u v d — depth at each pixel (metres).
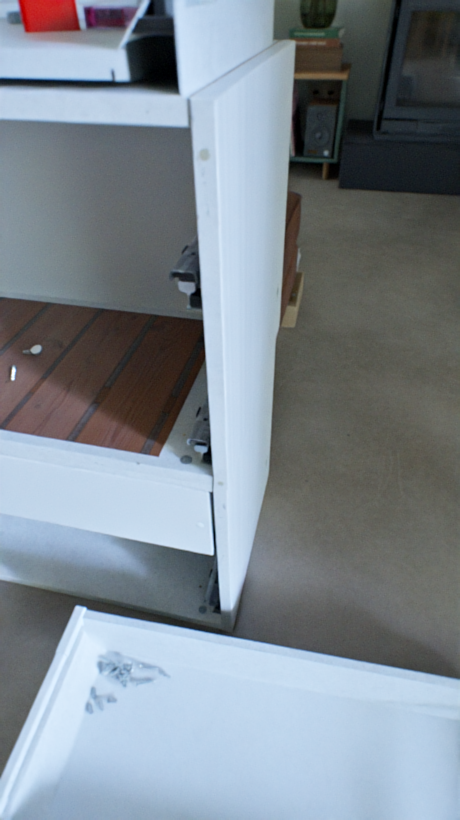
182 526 0.667
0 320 0.837
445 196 2.485
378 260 1.941
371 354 1.463
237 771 0.681
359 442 1.189
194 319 0.831
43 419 0.647
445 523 1.011
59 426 0.637
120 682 0.763
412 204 2.405
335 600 0.890
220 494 0.595
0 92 0.343
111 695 0.755
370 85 2.685
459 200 2.439
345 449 1.172
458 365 1.416
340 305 1.681
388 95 2.321
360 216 2.295
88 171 0.728
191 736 0.713
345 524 1.012
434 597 0.892
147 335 0.796
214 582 0.866
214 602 0.845
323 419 1.252
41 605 0.890
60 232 0.807
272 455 1.160
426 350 1.475
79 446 0.611
